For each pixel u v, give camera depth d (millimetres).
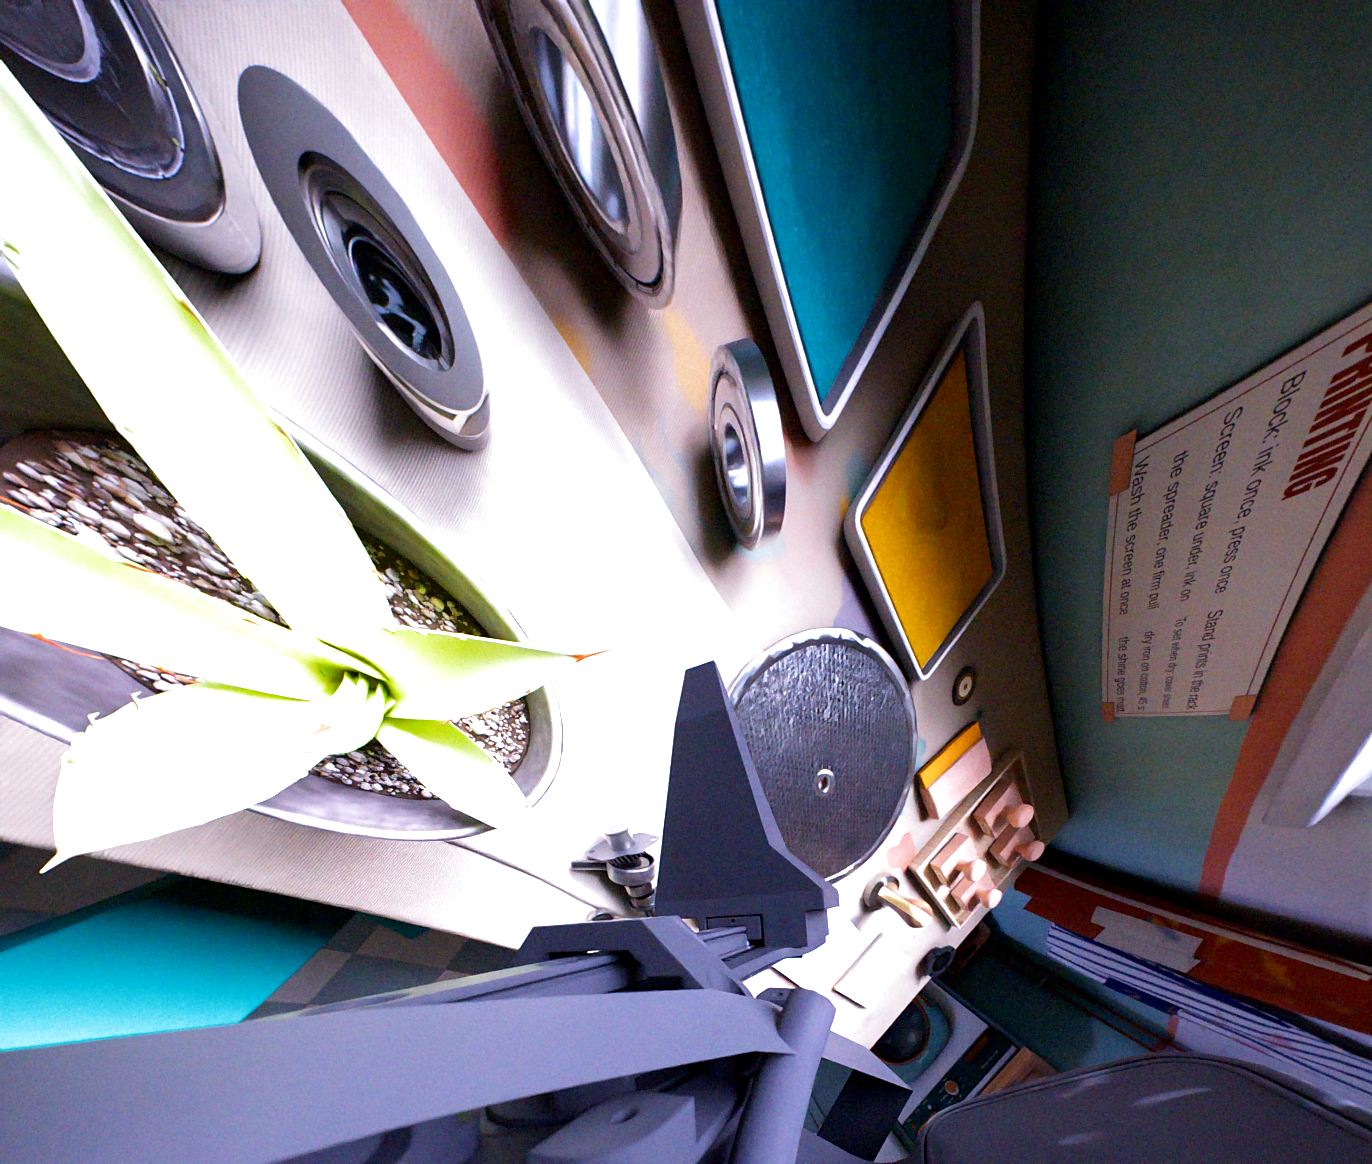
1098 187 272
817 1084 1932
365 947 993
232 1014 378
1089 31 256
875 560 303
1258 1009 881
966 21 230
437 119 184
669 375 224
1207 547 330
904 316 266
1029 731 521
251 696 139
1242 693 393
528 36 169
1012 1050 1469
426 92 182
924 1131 65
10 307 109
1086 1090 56
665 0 199
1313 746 378
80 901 809
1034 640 445
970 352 281
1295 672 368
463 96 185
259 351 181
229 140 172
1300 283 259
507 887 293
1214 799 508
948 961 682
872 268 240
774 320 230
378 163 181
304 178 154
